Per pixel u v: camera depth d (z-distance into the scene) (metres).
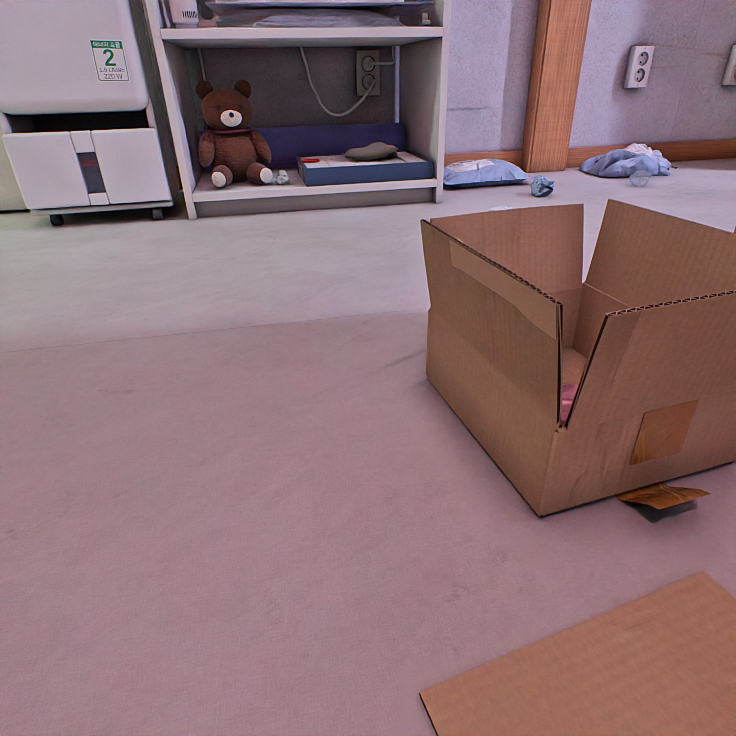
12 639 0.311
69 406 0.532
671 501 0.371
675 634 0.301
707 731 0.257
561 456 0.354
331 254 0.967
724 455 0.419
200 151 1.230
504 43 1.547
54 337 0.676
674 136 1.806
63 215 1.291
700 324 0.318
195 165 1.321
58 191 1.128
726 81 1.726
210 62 1.416
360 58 1.461
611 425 0.355
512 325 0.357
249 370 0.590
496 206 1.284
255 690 0.282
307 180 1.239
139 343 0.656
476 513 0.392
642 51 1.613
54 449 0.470
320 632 0.311
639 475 0.394
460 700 0.272
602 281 0.539
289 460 0.450
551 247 0.542
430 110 1.282
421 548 0.364
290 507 0.401
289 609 0.325
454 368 0.485
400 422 0.496
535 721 0.262
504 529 0.378
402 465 0.442
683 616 0.311
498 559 0.355
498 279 0.352
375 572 0.347
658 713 0.264
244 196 1.219
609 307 0.534
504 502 0.402
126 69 1.052
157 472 0.440
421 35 1.132
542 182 1.352
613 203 0.516
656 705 0.268
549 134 1.651
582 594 0.330
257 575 0.347
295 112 1.520
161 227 1.167
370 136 1.473
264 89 1.475
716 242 0.417
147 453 0.463
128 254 0.992
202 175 1.420
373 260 0.930
